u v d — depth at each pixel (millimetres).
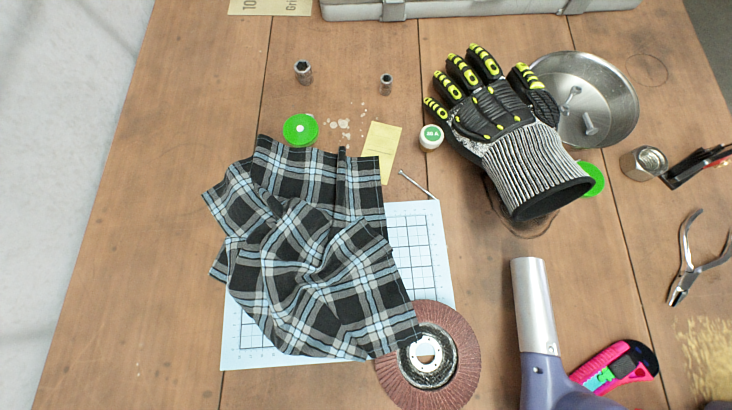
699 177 362
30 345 299
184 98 402
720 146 349
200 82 410
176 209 354
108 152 388
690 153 370
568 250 336
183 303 321
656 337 308
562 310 317
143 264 334
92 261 335
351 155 374
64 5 331
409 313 298
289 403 292
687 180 356
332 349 293
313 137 371
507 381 296
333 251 316
